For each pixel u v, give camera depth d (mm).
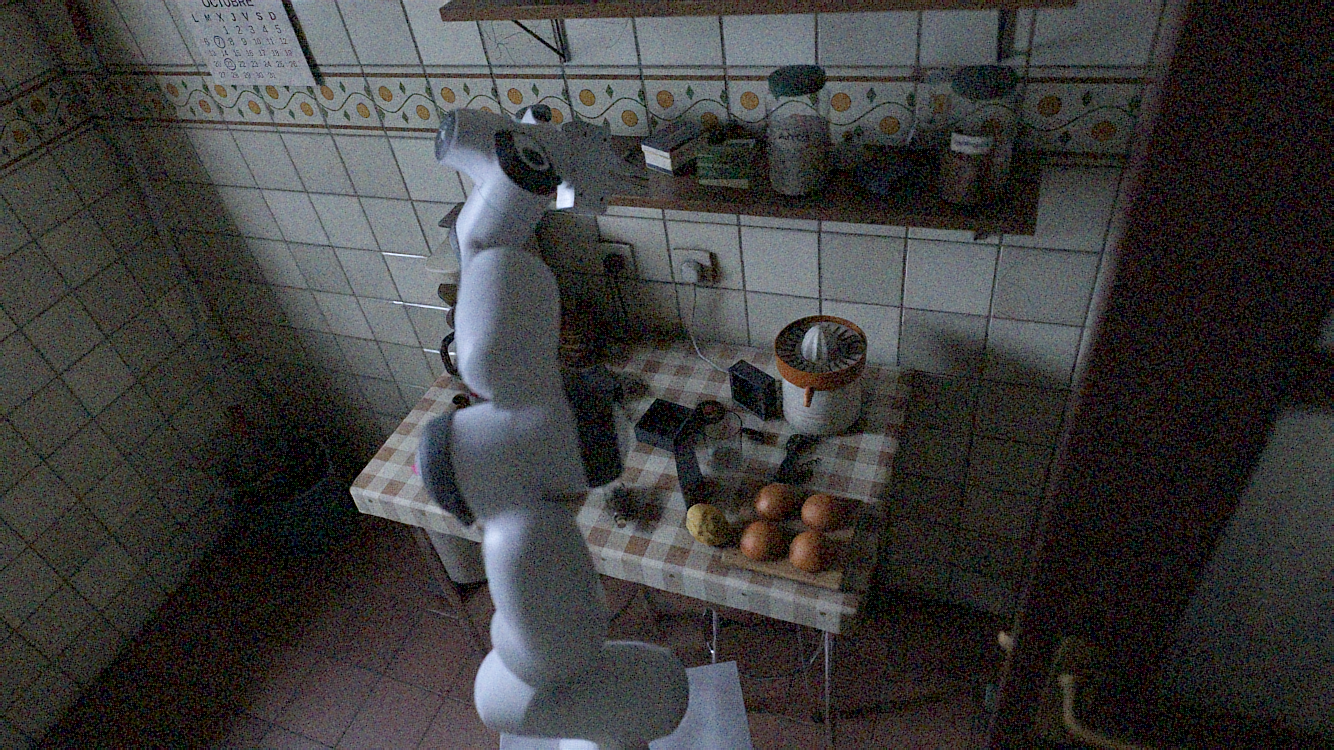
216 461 2420
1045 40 1139
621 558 1361
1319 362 531
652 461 1511
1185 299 526
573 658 857
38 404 2006
